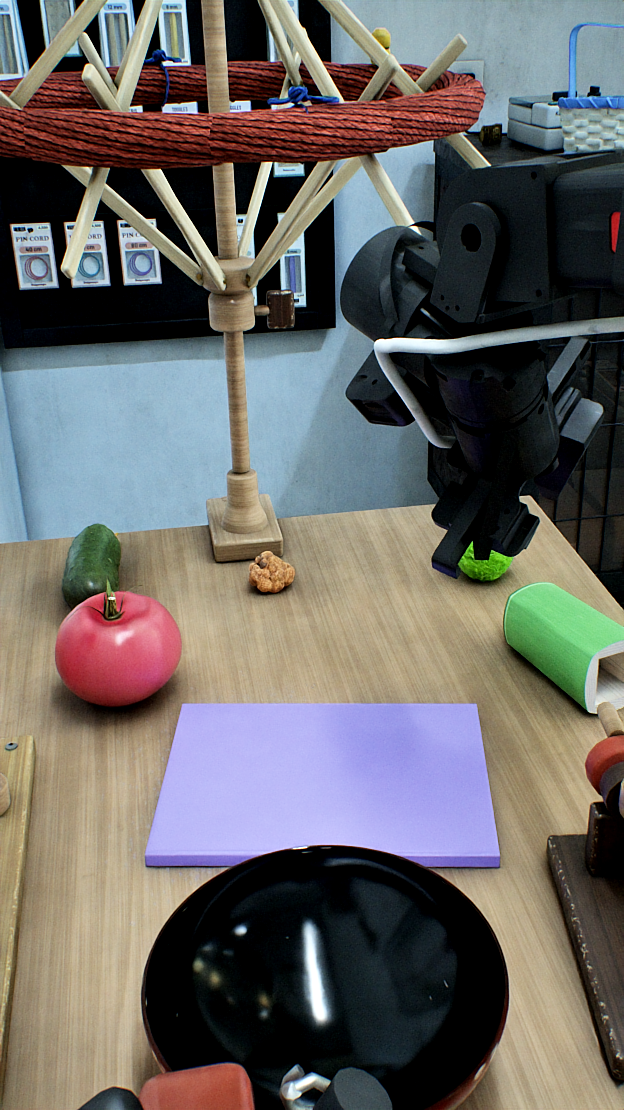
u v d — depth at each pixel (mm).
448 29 2507
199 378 2753
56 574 1122
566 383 706
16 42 2278
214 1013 608
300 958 644
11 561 1149
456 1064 570
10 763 829
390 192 849
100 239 2488
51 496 2822
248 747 850
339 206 2631
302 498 2938
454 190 554
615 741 704
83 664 866
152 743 875
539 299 534
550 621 916
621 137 2026
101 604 911
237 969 630
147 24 864
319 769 826
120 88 848
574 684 889
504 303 572
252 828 771
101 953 693
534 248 527
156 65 1145
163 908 724
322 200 1036
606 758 700
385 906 649
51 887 743
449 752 840
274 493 2919
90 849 773
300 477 2911
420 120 853
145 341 2692
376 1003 626
